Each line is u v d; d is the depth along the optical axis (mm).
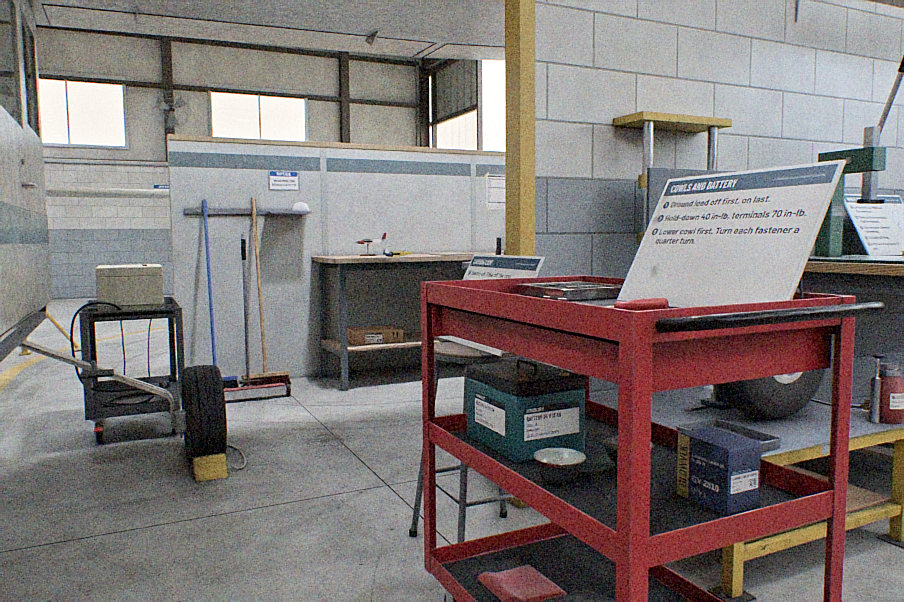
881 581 1961
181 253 4532
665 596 1628
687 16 2684
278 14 2990
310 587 1964
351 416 3849
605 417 1869
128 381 2887
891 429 2107
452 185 5346
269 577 2024
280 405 4120
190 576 2034
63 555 2176
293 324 4890
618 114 2575
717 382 1135
